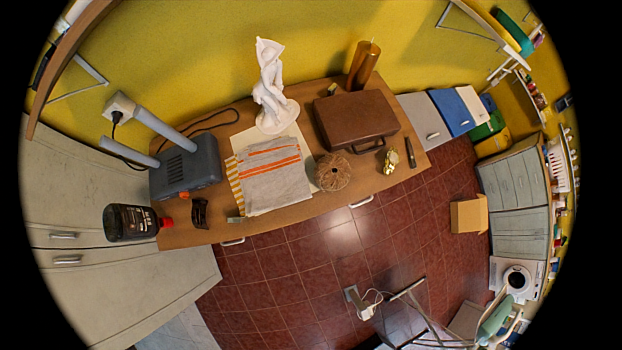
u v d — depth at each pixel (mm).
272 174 416
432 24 318
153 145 465
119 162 432
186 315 836
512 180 646
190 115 480
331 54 436
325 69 498
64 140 150
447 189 1135
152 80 283
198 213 392
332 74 532
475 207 841
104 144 184
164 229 383
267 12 257
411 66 559
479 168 1064
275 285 974
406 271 961
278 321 876
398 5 265
